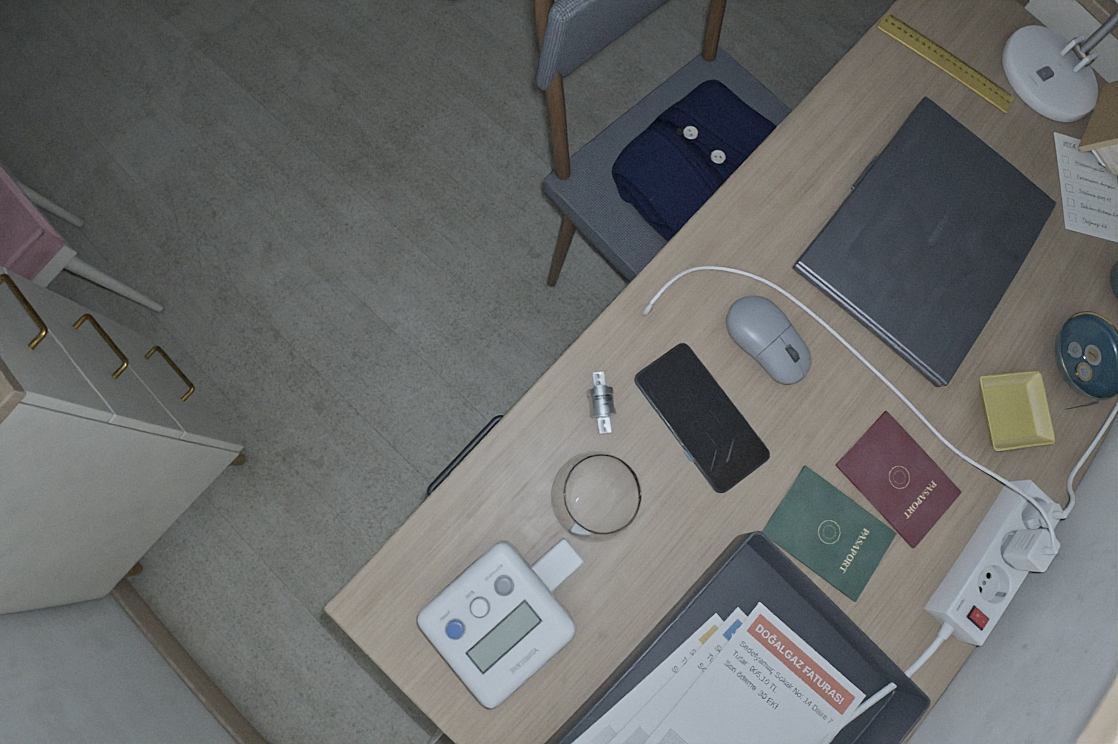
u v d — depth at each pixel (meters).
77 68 1.634
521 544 0.646
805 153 0.742
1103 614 0.499
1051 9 0.816
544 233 1.516
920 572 0.638
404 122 1.581
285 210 1.530
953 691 0.605
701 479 0.660
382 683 1.301
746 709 0.603
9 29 1.676
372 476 1.393
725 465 0.655
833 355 0.689
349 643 1.318
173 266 1.500
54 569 0.996
